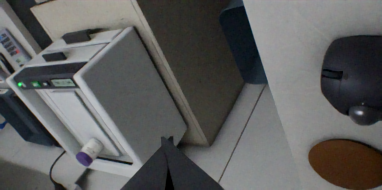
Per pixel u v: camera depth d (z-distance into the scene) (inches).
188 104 39.50
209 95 43.35
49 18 41.33
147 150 36.03
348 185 20.08
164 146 6.05
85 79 29.39
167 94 38.84
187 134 44.18
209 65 43.33
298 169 22.48
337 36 14.74
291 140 20.84
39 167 57.66
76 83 30.90
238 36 43.84
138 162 35.27
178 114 40.63
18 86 37.97
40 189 52.18
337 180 20.20
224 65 46.65
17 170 59.98
